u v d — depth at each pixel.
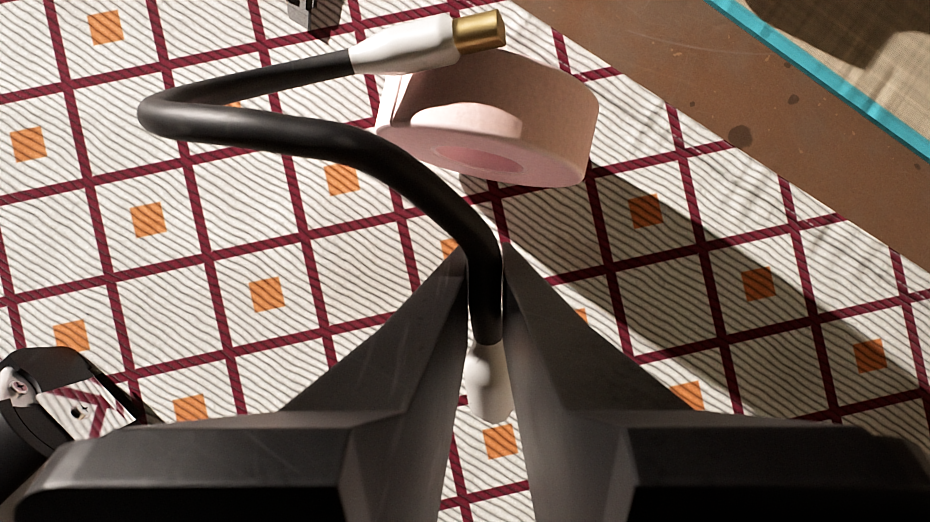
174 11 0.224
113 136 0.223
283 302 0.225
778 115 0.234
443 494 0.226
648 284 0.229
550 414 0.081
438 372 0.092
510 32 0.228
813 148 0.234
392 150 0.100
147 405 0.223
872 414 0.232
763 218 0.231
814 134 0.234
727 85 0.233
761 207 0.231
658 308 0.229
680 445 0.051
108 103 0.223
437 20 0.150
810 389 0.231
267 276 0.225
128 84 0.224
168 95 0.127
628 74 0.232
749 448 0.050
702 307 0.230
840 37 0.232
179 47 0.224
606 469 0.058
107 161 0.223
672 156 0.230
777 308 0.231
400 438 0.071
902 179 0.235
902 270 0.233
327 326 0.225
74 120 0.223
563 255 0.228
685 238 0.230
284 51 0.226
